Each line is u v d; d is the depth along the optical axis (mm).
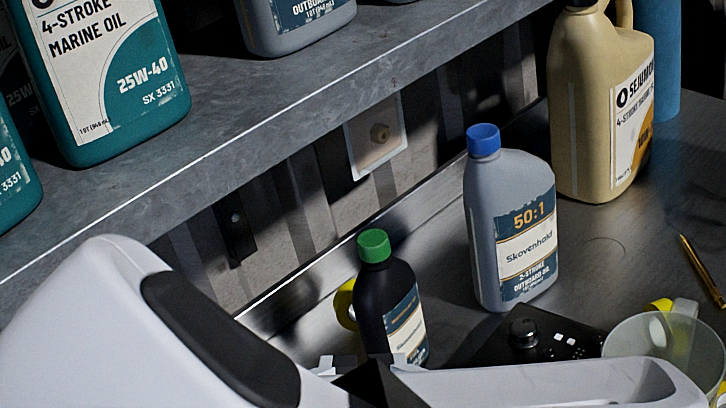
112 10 451
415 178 1072
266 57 590
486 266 788
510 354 720
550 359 691
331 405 114
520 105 1170
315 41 598
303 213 915
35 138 539
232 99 538
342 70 542
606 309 799
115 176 475
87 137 476
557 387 203
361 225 923
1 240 437
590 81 852
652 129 998
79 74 454
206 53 634
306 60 572
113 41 460
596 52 833
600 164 917
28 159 449
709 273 807
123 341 99
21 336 104
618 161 923
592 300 816
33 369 102
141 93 487
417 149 1054
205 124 512
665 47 1021
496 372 219
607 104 866
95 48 453
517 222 758
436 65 582
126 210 433
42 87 451
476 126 728
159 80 494
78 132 472
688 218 896
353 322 837
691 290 792
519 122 1081
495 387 207
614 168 925
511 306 820
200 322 111
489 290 808
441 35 574
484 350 732
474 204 748
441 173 991
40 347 102
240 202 811
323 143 926
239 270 884
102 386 99
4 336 106
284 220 924
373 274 685
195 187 463
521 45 1110
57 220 443
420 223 995
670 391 177
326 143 930
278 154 501
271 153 497
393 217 952
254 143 484
